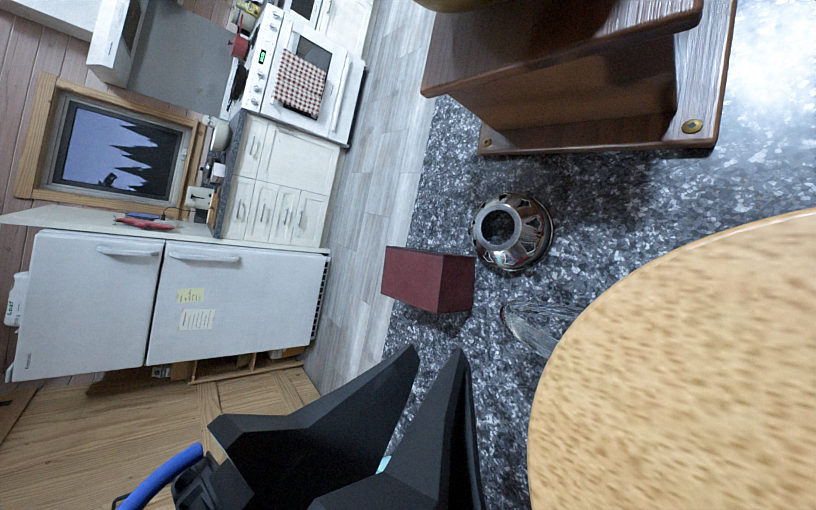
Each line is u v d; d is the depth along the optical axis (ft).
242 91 5.877
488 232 0.799
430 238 0.971
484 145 0.807
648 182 0.530
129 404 5.057
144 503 0.276
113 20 4.565
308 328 6.917
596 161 0.609
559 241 0.645
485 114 0.691
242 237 6.101
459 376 0.306
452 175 0.940
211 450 4.515
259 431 0.257
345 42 7.066
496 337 0.725
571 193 0.641
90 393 5.065
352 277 6.483
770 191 0.405
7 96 4.760
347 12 6.977
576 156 0.644
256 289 5.969
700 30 0.471
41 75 4.964
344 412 0.314
